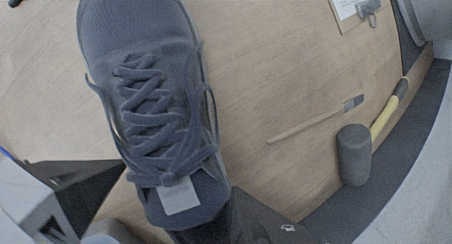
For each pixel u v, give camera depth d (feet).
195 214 0.276
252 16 0.516
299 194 0.824
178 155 0.276
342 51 0.660
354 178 0.717
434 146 0.698
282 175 0.742
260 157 0.677
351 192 0.865
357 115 0.806
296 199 0.830
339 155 0.744
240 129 0.617
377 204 0.692
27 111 0.370
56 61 0.374
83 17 0.273
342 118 0.768
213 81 0.544
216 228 0.535
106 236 0.445
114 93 0.297
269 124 0.646
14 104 0.341
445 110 0.779
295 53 0.596
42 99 0.385
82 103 0.440
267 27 0.540
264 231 0.204
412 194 0.624
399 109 1.008
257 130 0.638
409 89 1.020
